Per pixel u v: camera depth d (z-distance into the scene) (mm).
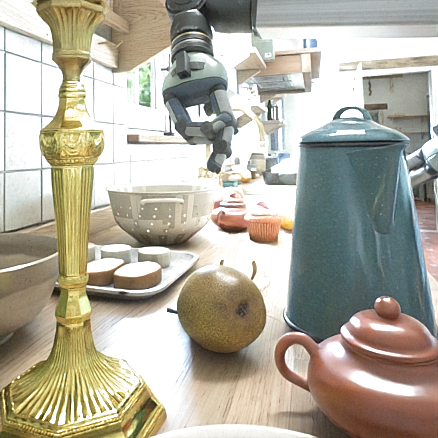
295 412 298
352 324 287
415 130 8749
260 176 2738
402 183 404
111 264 604
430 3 485
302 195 439
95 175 1005
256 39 2723
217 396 318
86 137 285
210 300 364
